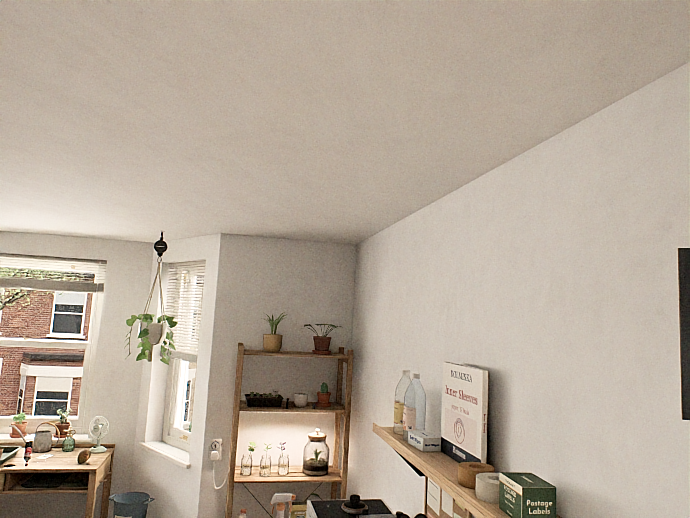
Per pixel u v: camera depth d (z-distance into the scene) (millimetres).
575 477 1230
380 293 2974
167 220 3082
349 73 1124
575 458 1236
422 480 2149
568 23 899
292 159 1759
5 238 3910
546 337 1386
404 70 1098
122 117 1454
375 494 2770
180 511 3392
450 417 1801
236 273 3460
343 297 3596
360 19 920
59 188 2384
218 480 3299
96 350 4079
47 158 1903
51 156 1874
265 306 3477
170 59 1103
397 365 2578
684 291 932
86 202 2673
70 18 966
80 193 2466
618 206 1160
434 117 1339
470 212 1900
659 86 1071
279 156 1734
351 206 2439
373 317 3080
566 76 1087
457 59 1041
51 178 2202
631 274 1107
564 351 1307
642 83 1099
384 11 893
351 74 1128
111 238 4019
